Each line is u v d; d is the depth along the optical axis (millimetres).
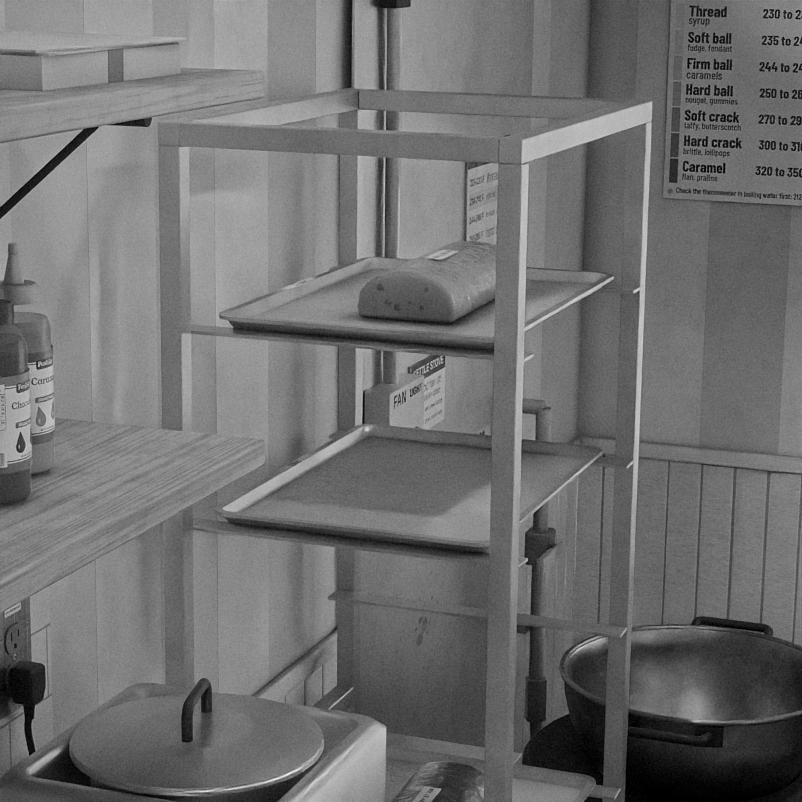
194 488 1799
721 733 2965
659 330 3926
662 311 3917
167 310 2215
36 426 1778
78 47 1642
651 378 3951
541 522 3485
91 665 2231
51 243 2070
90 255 2147
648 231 3894
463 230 3213
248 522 2287
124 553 2279
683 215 3865
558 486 2410
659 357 3937
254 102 2491
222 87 1779
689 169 3838
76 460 1849
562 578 3996
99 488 1758
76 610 2188
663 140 3849
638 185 2524
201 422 2434
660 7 3800
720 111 3796
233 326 2250
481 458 2584
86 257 2140
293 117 2443
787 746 3012
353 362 2706
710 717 3344
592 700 3045
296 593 2756
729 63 3773
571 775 2696
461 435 2651
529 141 2060
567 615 4057
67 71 1628
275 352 2619
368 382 2886
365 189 2809
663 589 4026
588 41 3849
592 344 3979
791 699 3277
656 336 3931
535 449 2617
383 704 3065
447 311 2265
